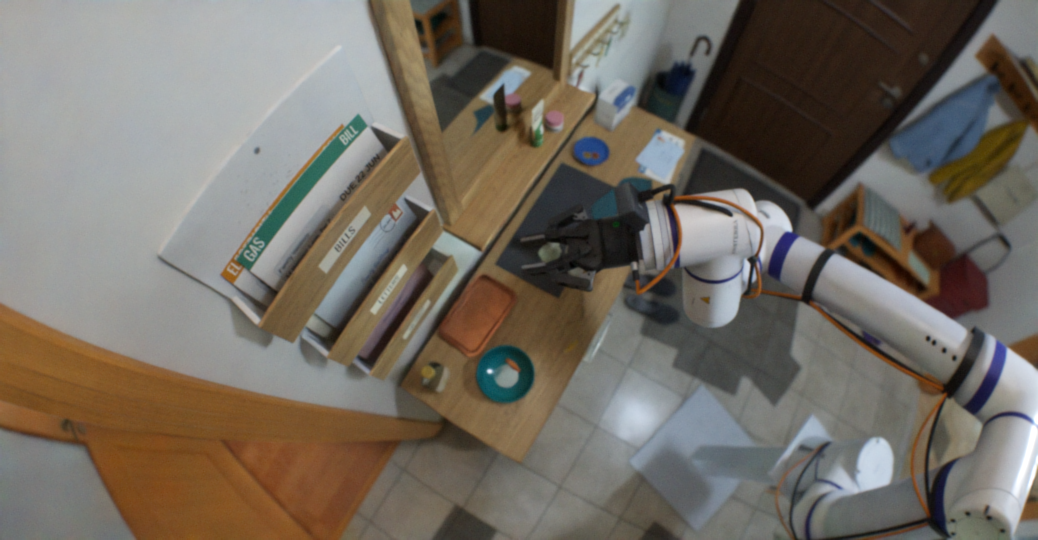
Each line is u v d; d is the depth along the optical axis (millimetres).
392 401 1075
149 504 849
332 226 413
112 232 210
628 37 1340
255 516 1382
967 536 199
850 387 1843
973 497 202
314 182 413
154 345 295
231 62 251
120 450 926
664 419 1824
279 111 325
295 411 591
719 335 1971
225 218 326
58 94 113
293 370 570
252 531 1261
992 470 197
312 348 597
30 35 64
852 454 708
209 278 336
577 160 1258
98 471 724
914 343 383
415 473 1729
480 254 1148
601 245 571
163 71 194
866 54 1245
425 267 799
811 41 1407
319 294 448
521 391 987
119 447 929
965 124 966
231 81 262
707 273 544
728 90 1981
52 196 140
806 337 1959
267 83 300
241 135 305
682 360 1927
